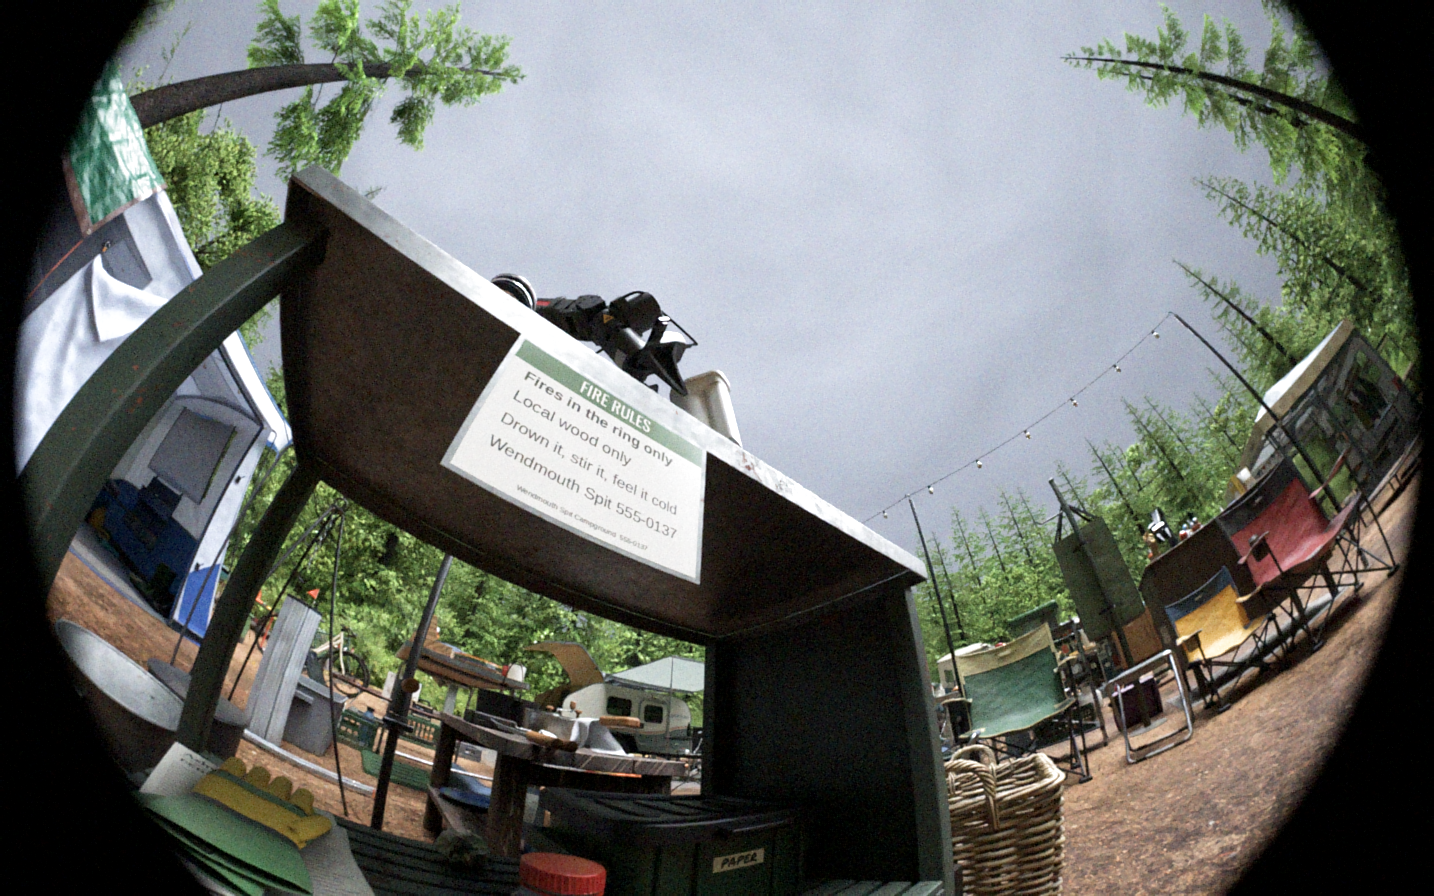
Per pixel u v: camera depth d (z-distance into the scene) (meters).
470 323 0.300
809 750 0.503
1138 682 1.175
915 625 0.498
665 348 0.570
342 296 0.271
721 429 0.511
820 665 0.597
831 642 0.610
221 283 0.120
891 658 0.513
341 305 0.278
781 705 0.598
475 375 0.338
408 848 0.195
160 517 1.120
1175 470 14.937
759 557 0.552
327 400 0.363
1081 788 0.718
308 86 3.102
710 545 0.529
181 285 0.980
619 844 0.229
